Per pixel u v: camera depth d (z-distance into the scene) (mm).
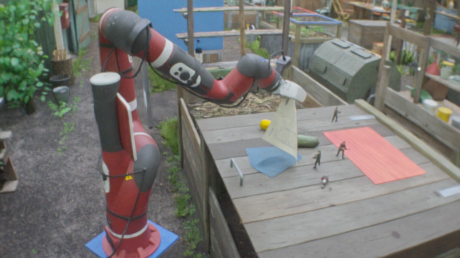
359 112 2072
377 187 1404
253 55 1128
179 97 2949
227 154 1628
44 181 3020
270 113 2034
